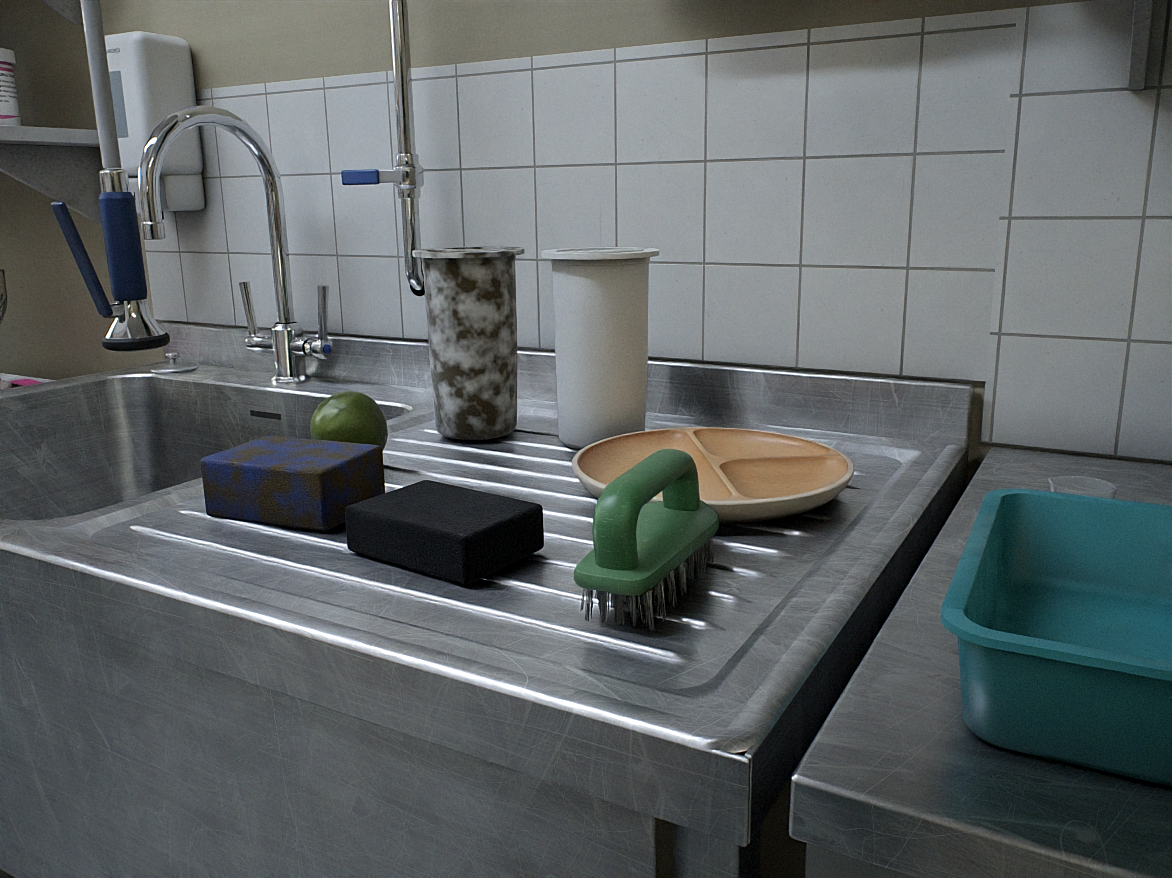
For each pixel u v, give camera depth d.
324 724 0.582
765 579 0.645
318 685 0.568
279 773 0.615
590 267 0.904
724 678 0.502
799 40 0.950
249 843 0.648
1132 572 0.578
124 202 0.943
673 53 1.016
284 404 1.281
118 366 1.612
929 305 0.943
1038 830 0.378
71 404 1.353
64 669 0.719
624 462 0.891
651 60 1.030
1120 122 0.832
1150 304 0.850
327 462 0.753
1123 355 0.869
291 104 1.294
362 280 1.299
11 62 1.409
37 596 0.704
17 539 0.722
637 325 0.933
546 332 1.171
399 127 1.129
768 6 0.961
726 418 1.061
